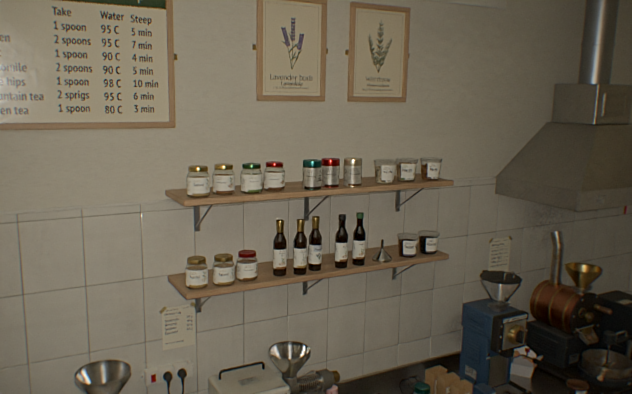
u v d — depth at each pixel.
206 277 2.140
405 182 2.509
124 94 2.081
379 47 2.559
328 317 2.685
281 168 2.439
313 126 2.478
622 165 2.837
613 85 2.955
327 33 2.435
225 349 2.458
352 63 2.496
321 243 2.360
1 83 1.892
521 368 3.058
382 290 2.811
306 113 2.452
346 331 2.749
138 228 2.195
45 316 2.089
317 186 2.275
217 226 2.346
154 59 2.110
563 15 3.082
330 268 2.406
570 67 3.176
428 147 2.797
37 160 1.990
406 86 2.652
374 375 2.852
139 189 2.172
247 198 2.125
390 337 2.886
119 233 2.164
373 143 2.640
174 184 2.232
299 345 2.385
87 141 2.056
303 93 2.420
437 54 2.728
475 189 2.992
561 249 3.196
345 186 2.373
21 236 2.006
